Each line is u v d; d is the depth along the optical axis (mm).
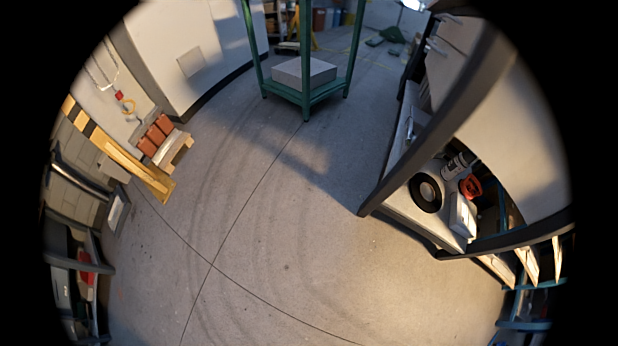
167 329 543
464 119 143
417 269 651
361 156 818
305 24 325
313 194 755
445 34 116
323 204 742
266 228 711
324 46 1345
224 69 898
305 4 234
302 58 494
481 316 522
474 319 526
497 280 579
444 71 156
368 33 1838
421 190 525
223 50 743
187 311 589
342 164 802
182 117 873
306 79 597
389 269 657
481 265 628
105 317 446
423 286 626
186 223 717
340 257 676
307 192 758
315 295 632
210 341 552
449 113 156
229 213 731
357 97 977
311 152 822
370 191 760
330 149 828
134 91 488
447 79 146
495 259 492
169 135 741
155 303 582
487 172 471
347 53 1279
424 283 630
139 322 523
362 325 589
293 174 785
